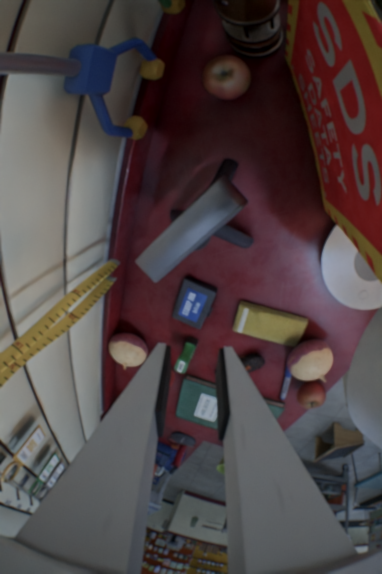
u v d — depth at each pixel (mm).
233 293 486
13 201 185
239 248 442
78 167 253
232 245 444
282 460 52
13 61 86
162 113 371
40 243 244
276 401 586
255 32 226
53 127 189
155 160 413
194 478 3108
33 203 211
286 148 345
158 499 1900
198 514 3182
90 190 295
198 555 3467
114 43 189
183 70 327
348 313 431
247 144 360
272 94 311
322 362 412
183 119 367
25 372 295
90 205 309
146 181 435
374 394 149
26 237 219
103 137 268
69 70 130
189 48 305
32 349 238
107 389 709
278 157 355
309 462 2145
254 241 429
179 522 2987
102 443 54
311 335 476
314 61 158
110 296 504
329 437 1862
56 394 386
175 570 3028
